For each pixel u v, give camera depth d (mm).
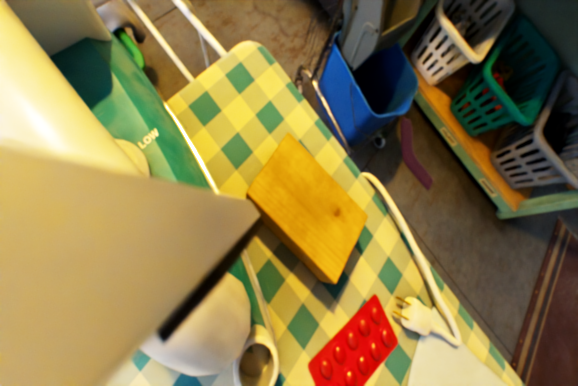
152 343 80
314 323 228
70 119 83
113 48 171
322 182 217
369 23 784
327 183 218
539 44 1341
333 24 853
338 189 220
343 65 923
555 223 1627
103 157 84
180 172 161
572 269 1571
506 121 1231
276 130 258
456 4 1471
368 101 1261
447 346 258
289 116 266
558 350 1409
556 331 1435
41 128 77
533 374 1333
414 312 238
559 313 1469
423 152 1459
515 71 1453
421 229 1341
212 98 246
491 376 265
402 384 239
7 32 87
